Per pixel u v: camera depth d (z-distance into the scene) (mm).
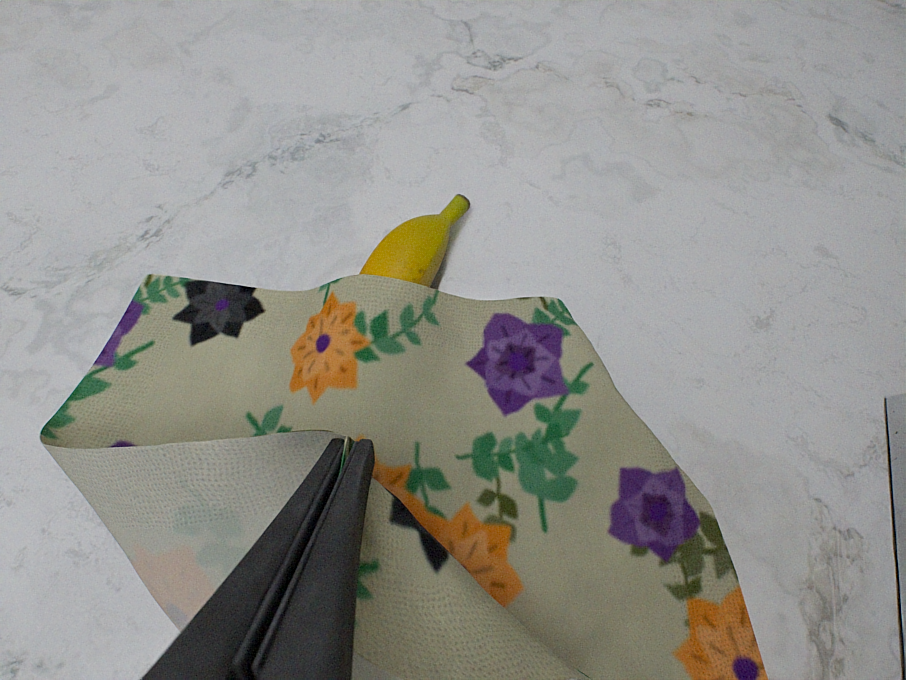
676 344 192
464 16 301
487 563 143
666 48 298
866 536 160
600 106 265
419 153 237
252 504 110
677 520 152
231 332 181
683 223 225
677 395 181
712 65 292
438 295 174
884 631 146
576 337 177
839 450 175
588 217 223
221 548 113
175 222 206
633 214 226
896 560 157
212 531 112
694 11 323
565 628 141
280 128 239
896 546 159
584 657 137
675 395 181
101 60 257
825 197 241
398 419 144
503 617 104
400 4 303
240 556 114
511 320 183
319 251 204
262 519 112
